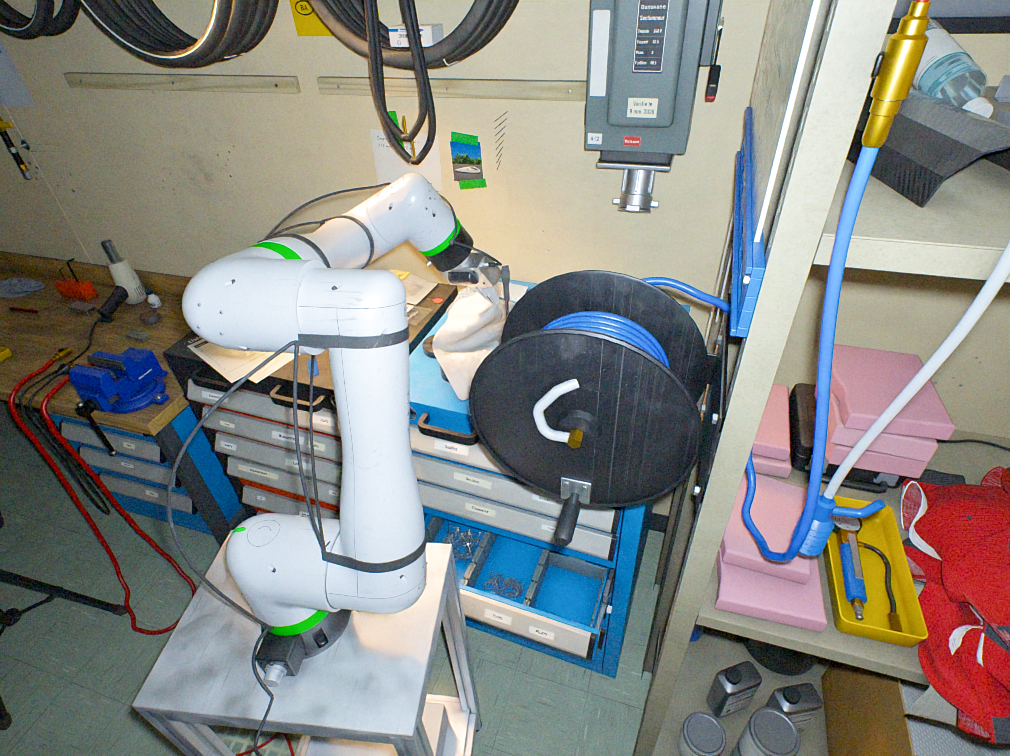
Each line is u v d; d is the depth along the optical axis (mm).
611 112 1173
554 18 1242
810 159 505
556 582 1487
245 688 935
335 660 964
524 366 786
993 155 651
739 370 659
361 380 719
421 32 1201
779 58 677
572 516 870
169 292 2164
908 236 527
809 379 1585
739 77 1202
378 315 697
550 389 797
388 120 1248
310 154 1644
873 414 1029
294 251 832
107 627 1988
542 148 1424
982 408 1480
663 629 1601
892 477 1128
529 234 1581
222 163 1762
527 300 903
